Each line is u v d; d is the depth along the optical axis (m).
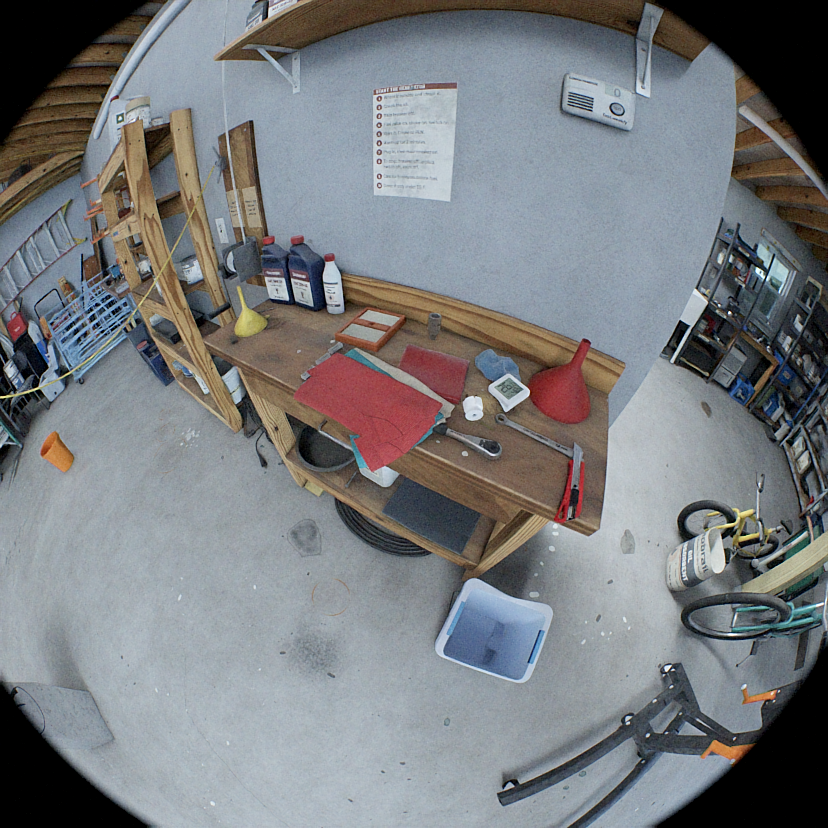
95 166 1.008
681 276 0.342
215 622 0.884
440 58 0.267
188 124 0.529
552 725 0.598
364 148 0.490
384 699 0.749
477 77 0.279
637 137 0.224
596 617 0.913
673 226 0.295
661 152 0.214
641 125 0.201
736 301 1.498
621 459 1.500
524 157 0.372
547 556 1.145
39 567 0.670
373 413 0.505
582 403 0.508
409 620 0.981
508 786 0.387
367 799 0.393
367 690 0.773
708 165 0.163
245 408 1.501
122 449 1.448
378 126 0.435
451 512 0.999
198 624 0.858
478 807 0.337
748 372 1.911
